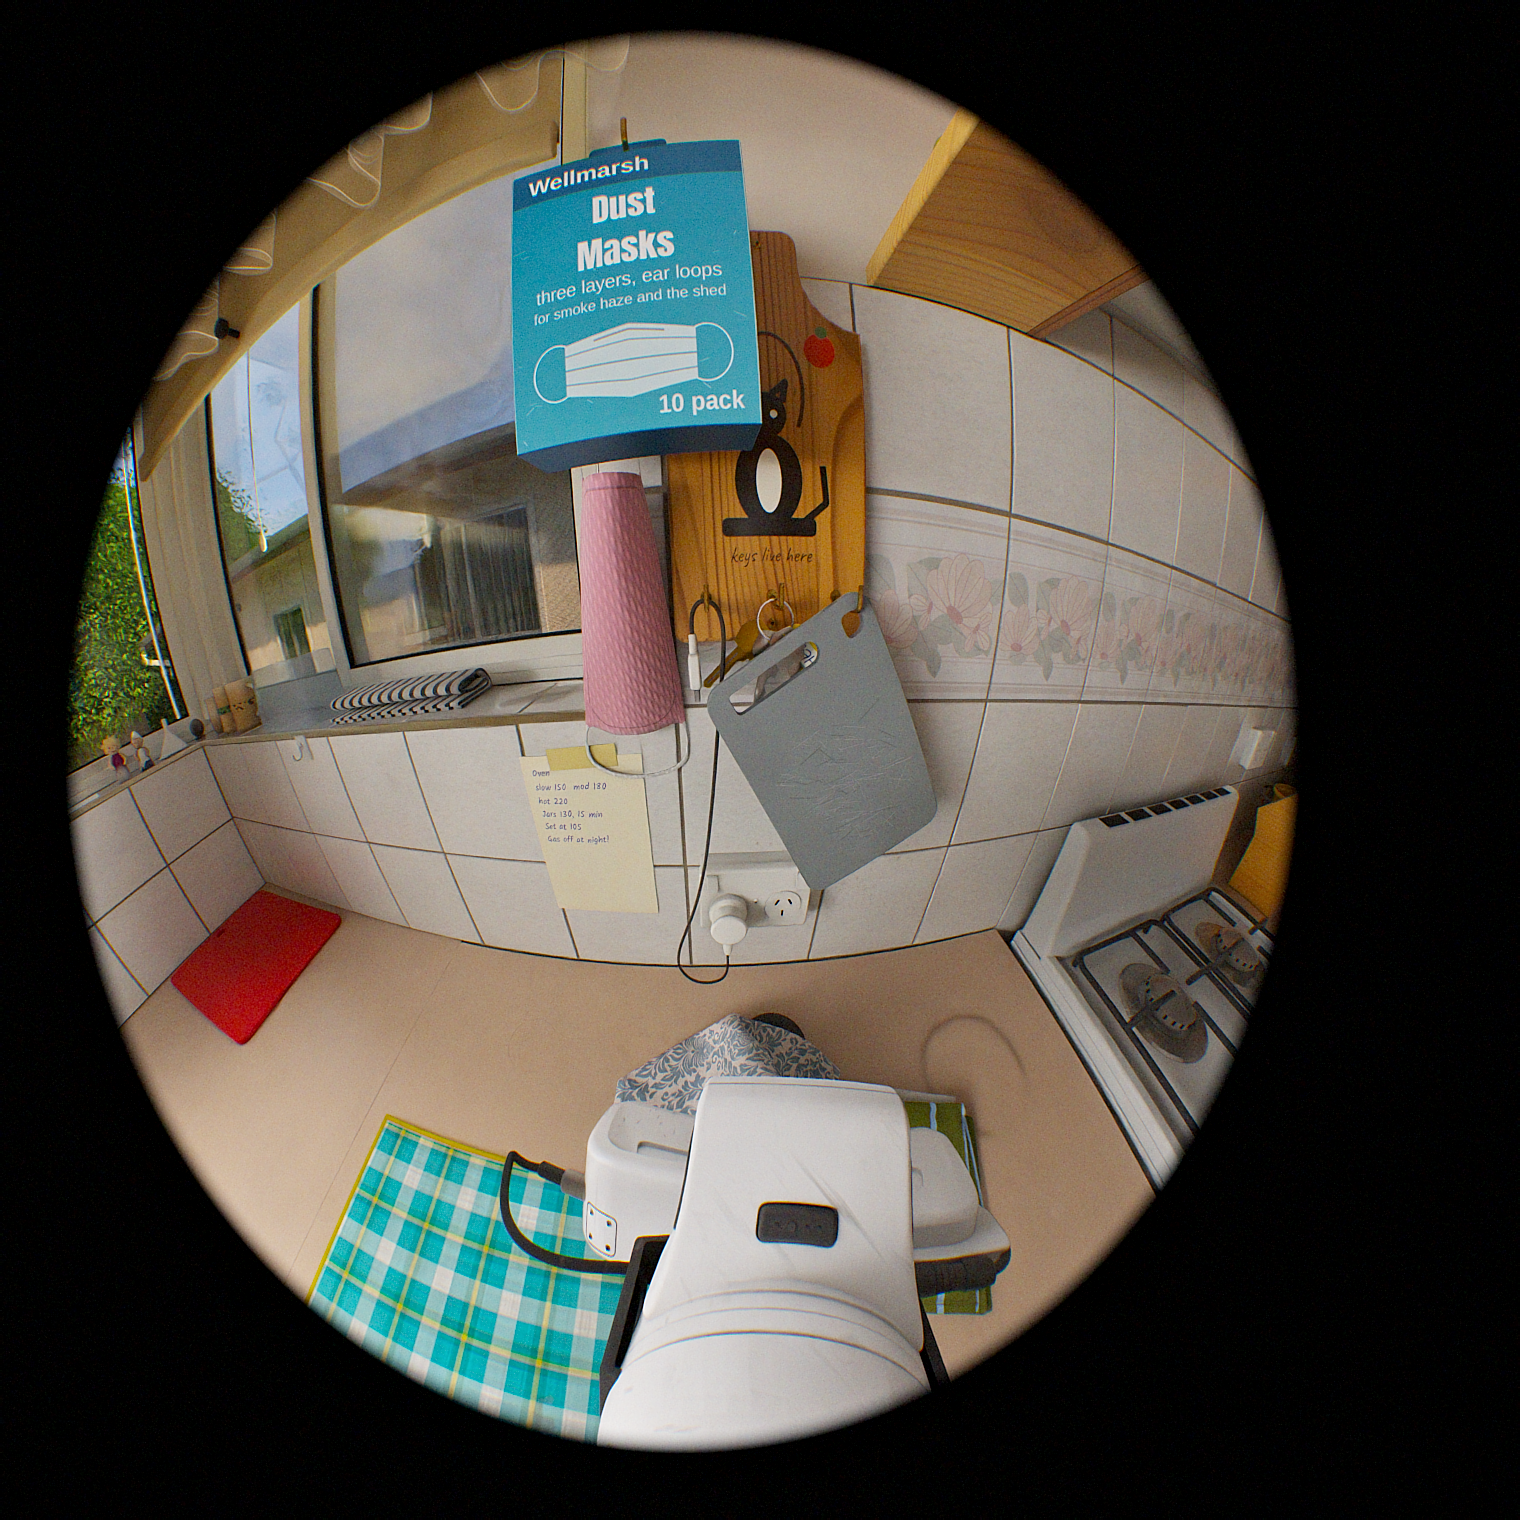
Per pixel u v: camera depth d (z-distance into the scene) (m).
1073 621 0.237
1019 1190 0.142
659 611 0.245
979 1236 0.063
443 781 0.339
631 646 0.239
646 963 0.428
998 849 0.335
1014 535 0.220
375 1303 0.090
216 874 0.372
